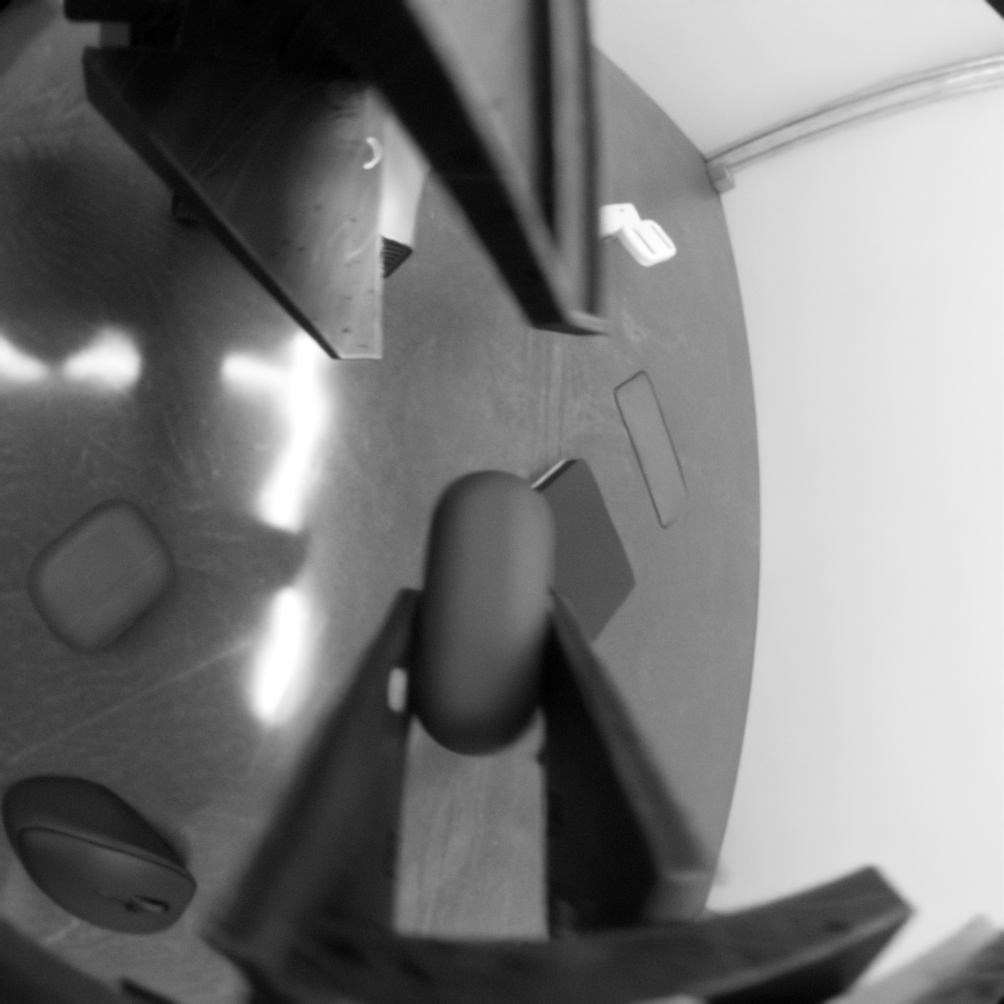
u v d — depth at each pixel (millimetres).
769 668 550
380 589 231
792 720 509
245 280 187
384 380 237
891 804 368
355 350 96
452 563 79
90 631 125
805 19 296
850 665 459
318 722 204
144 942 120
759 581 582
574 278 51
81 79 108
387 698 57
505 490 84
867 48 295
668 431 423
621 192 413
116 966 105
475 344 277
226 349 183
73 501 139
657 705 398
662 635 403
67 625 119
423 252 254
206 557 177
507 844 275
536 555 81
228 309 183
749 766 543
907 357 421
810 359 535
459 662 72
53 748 120
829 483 511
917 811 337
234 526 186
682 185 531
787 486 560
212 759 168
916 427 416
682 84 481
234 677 180
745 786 540
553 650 79
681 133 577
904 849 332
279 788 186
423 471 251
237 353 187
